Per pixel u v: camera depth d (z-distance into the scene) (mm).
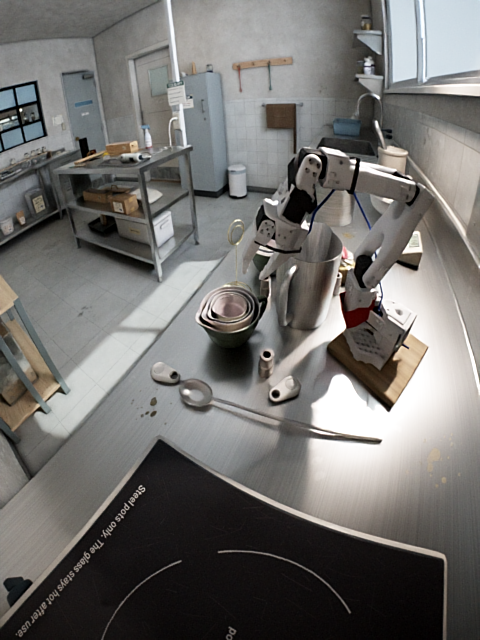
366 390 287
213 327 384
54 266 2517
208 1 2699
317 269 346
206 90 2879
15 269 2571
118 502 179
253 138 3225
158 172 4619
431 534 109
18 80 3068
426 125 648
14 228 3288
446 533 101
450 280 396
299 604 88
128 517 166
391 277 464
